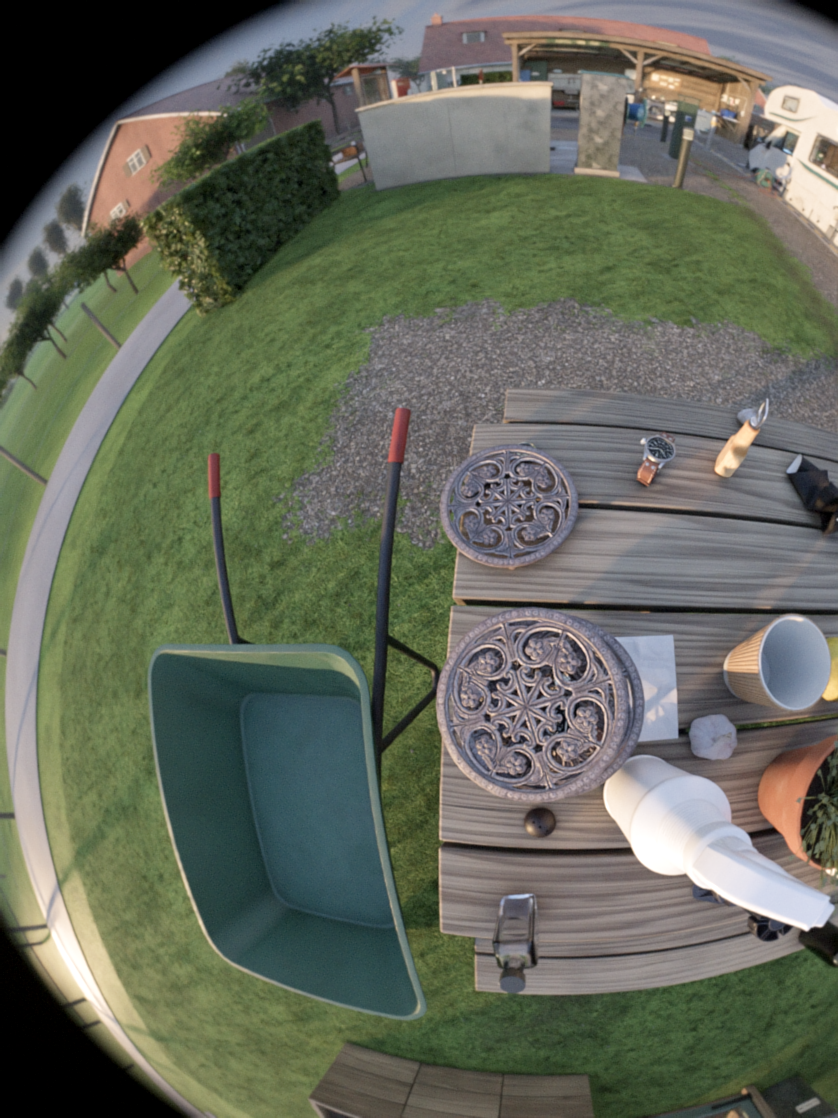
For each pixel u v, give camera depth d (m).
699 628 0.465
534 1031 0.780
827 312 1.848
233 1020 0.602
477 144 2.154
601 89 1.466
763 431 0.917
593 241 1.934
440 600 1.247
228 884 0.558
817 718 1.120
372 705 0.787
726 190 2.686
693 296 1.757
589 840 0.393
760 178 2.899
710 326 1.670
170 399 1.637
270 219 1.836
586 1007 0.821
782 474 0.532
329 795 0.736
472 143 2.136
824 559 0.492
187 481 1.421
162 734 0.543
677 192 2.460
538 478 0.502
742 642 0.422
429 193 2.382
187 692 0.632
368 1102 0.359
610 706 0.353
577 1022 0.795
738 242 2.096
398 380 1.532
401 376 1.539
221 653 0.569
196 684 0.654
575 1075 0.671
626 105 1.681
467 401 1.484
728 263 1.940
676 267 1.863
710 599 0.475
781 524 0.526
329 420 1.477
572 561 0.489
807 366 1.622
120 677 1.128
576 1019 0.801
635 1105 0.557
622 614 0.470
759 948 0.542
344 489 1.371
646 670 0.450
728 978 0.828
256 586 1.261
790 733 0.423
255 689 0.760
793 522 0.515
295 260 2.067
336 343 1.641
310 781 0.741
